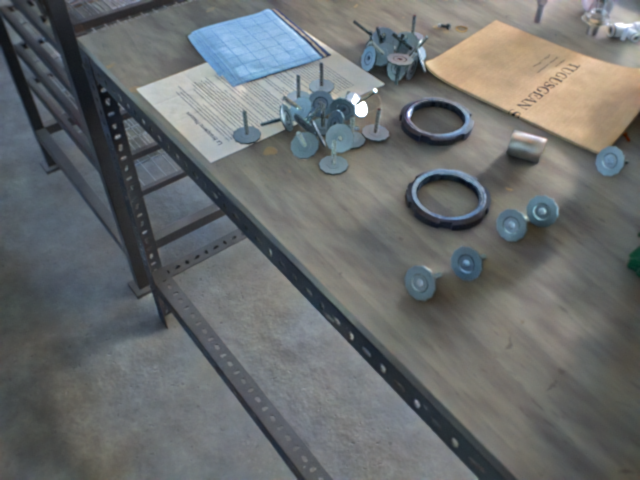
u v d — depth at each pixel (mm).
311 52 986
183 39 1025
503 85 931
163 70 961
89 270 1682
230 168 804
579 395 585
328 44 1017
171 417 1391
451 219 726
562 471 536
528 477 532
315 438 1360
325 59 984
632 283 678
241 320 1573
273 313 1588
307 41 1011
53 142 1816
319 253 705
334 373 1470
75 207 1847
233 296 1625
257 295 1627
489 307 655
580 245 716
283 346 1521
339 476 1303
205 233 1778
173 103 900
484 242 718
